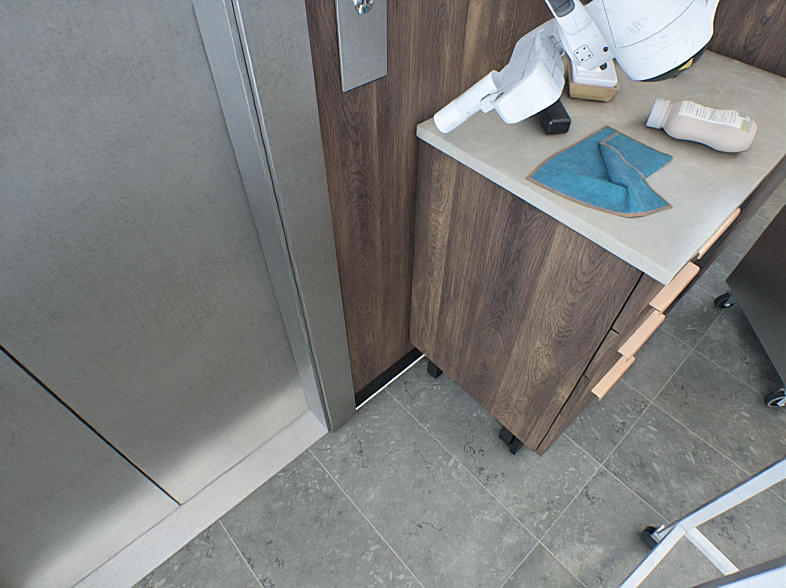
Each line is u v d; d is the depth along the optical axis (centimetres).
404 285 123.3
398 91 81.1
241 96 63.3
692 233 70.5
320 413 137.6
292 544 123.5
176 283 84.4
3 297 64.5
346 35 66.7
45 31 51.1
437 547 123.4
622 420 147.1
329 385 123.7
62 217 64.1
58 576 108.9
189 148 71.4
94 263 71.3
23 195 59.1
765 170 81.5
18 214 59.9
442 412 148.5
